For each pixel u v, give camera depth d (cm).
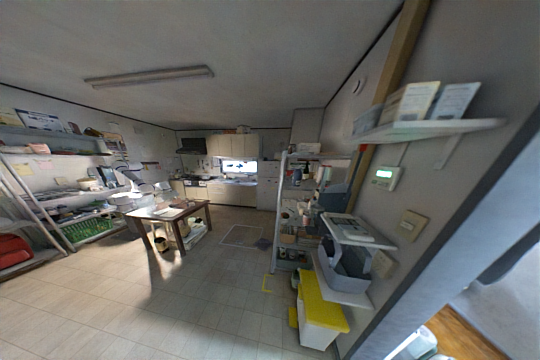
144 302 98.5
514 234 27.4
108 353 72.6
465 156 29.8
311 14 57.4
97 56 84.5
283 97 134.1
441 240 31.8
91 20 62.1
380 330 48.3
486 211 26.7
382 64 62.0
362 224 59.0
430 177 36.4
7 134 123.6
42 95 138.4
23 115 117.9
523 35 23.9
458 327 87.7
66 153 138.6
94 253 146.7
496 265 37.1
